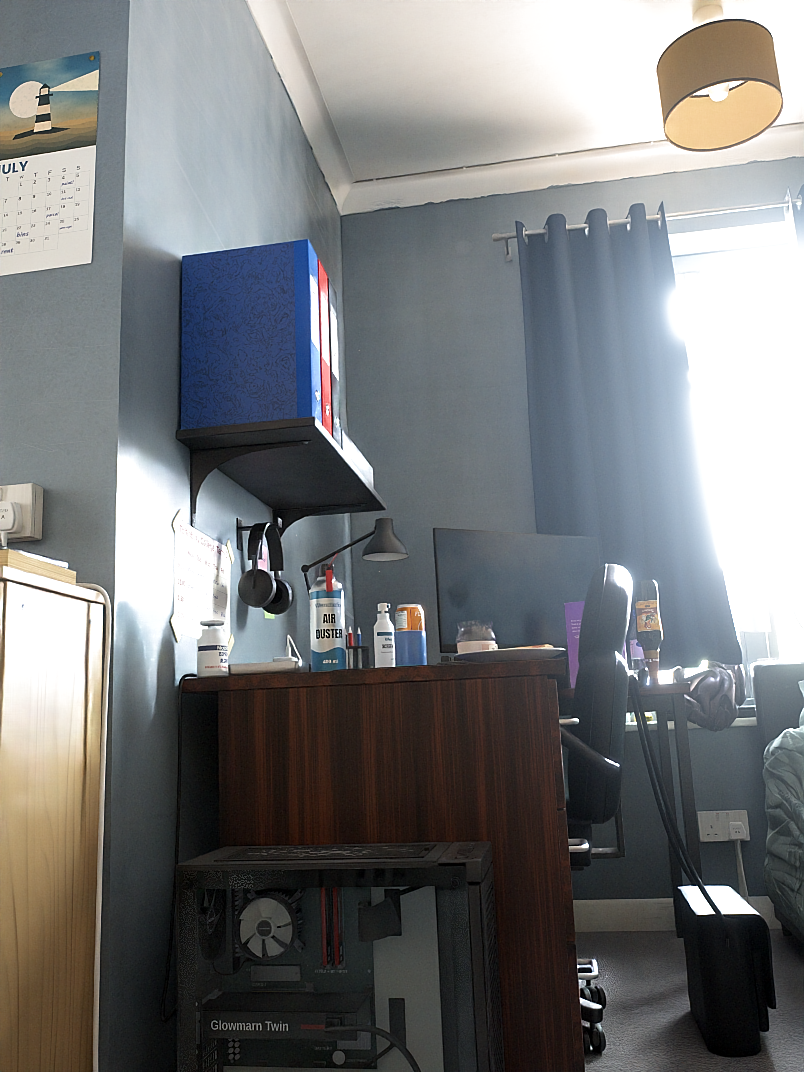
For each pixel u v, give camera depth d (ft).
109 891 4.464
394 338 11.062
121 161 5.296
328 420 6.044
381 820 5.021
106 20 5.522
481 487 10.514
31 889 3.870
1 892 3.662
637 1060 5.759
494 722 5.022
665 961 8.063
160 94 5.903
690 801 7.712
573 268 10.689
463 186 11.245
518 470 10.480
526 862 4.850
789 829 7.537
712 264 11.144
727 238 10.853
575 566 9.036
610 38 9.020
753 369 10.493
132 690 4.882
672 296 10.194
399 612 6.951
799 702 9.117
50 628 4.192
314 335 5.832
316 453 6.146
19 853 3.807
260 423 5.639
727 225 10.630
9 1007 3.645
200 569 5.973
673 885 8.983
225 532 6.497
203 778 5.746
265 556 7.357
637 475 9.836
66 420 5.019
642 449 10.164
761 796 9.366
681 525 9.610
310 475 6.672
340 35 8.841
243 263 5.914
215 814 5.893
